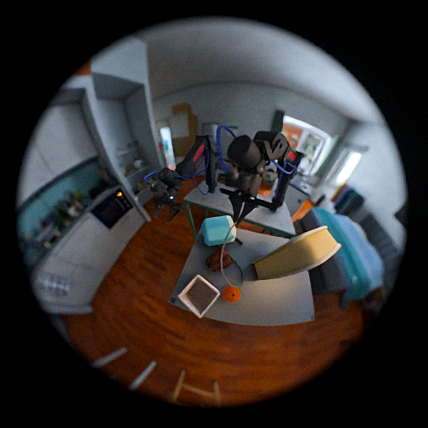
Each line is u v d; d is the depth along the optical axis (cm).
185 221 154.5
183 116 159.7
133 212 115.0
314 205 209.7
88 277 40.8
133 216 116.1
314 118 88.9
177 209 34.7
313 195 208.9
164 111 181.4
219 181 119.9
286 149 17.0
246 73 64.2
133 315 46.0
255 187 19.1
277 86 75.1
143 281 78.3
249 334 42.6
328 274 42.8
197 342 38.4
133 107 64.4
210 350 32.3
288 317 13.7
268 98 107.3
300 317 12.2
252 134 192.8
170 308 62.2
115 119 60.7
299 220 118.1
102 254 65.8
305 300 15.9
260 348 28.6
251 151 13.1
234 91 117.6
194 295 22.0
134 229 125.5
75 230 36.1
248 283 24.9
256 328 46.2
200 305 18.9
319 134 115.4
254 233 40.6
